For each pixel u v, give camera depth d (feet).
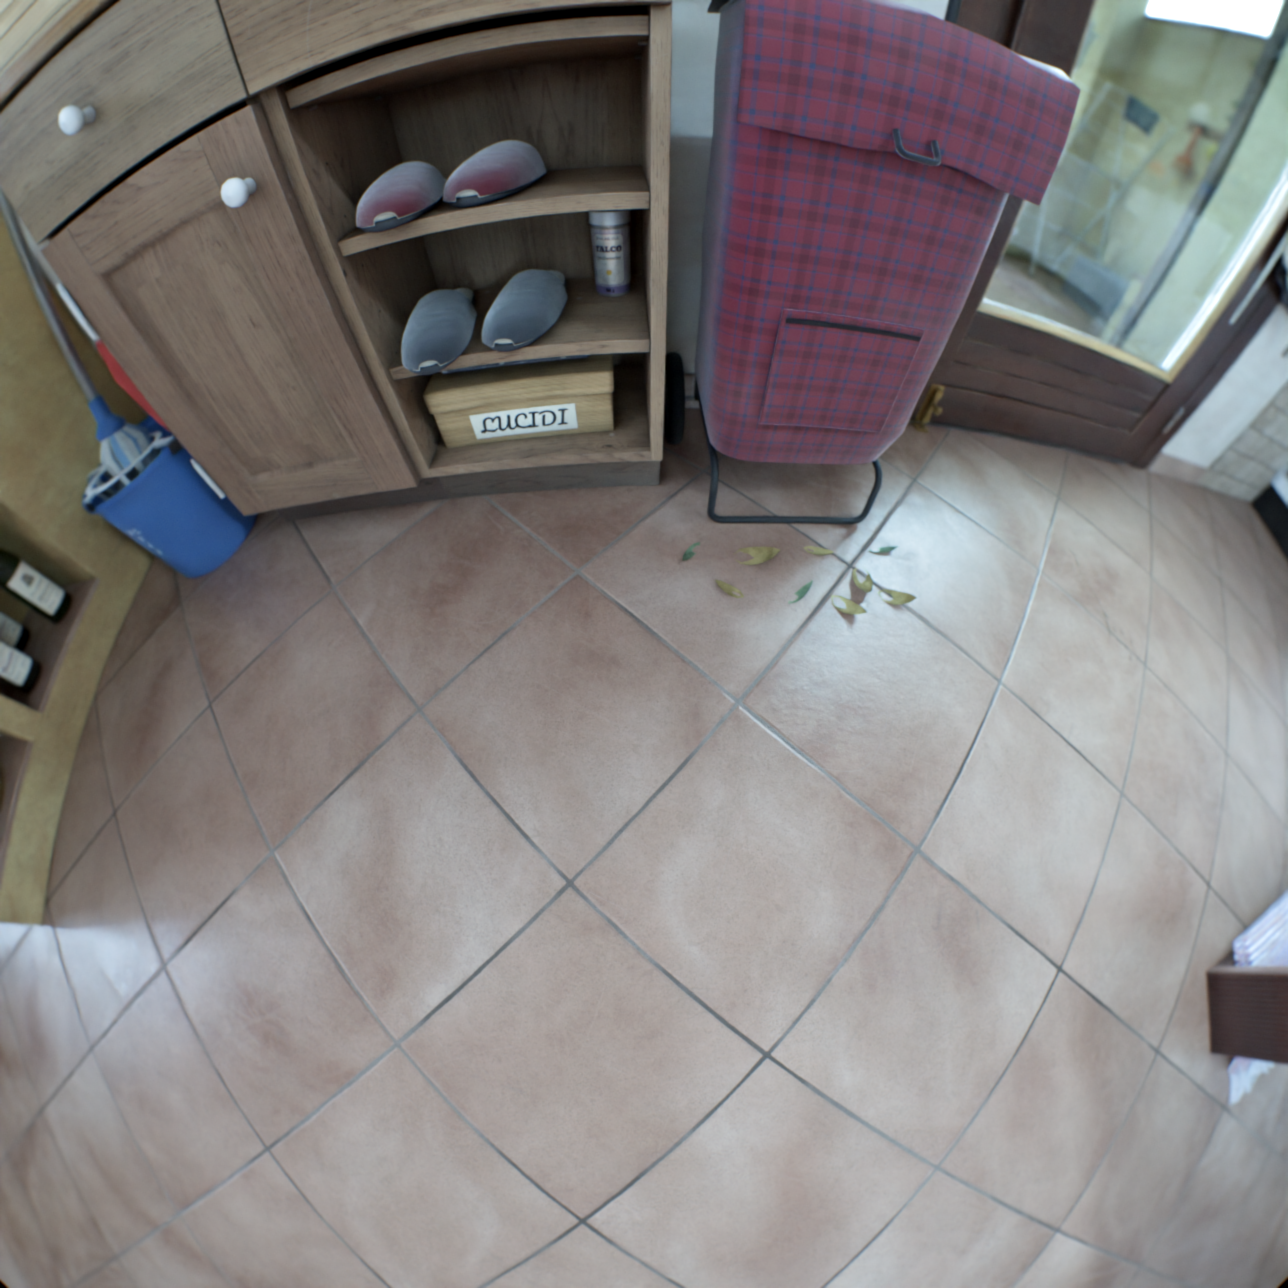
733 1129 1.106
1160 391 2.134
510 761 1.789
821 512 2.410
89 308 0.828
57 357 1.291
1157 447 2.620
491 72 1.036
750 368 1.580
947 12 0.590
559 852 1.622
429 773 1.759
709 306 1.505
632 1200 0.964
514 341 1.532
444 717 1.876
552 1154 1.057
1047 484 2.640
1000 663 1.960
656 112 0.838
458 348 1.521
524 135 1.312
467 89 1.084
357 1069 1.161
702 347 1.794
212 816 1.606
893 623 2.074
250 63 0.438
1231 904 1.175
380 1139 1.022
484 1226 0.872
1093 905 1.360
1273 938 0.886
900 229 1.022
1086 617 2.087
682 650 2.018
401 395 1.733
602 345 1.613
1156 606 2.130
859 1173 0.962
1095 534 2.420
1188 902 1.254
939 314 1.279
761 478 2.532
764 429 1.839
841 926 1.461
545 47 0.730
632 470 2.387
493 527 2.374
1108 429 2.579
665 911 1.517
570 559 2.260
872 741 1.804
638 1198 0.968
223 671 1.975
